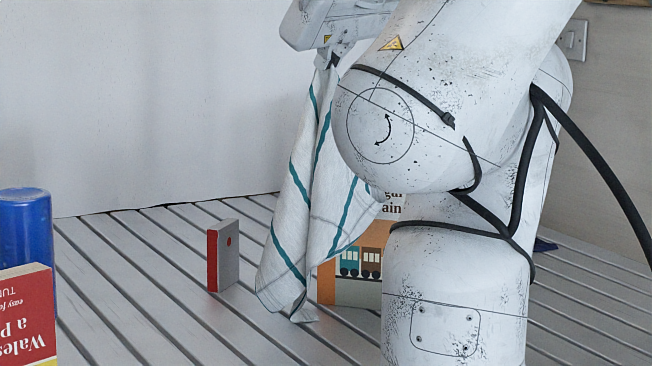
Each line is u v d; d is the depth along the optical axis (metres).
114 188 1.871
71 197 1.825
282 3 1.954
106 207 1.870
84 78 1.797
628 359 1.225
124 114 1.848
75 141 1.809
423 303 0.732
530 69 0.664
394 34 0.661
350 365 1.201
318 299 1.402
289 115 2.012
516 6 0.650
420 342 0.739
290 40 1.163
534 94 0.691
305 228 1.288
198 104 1.908
